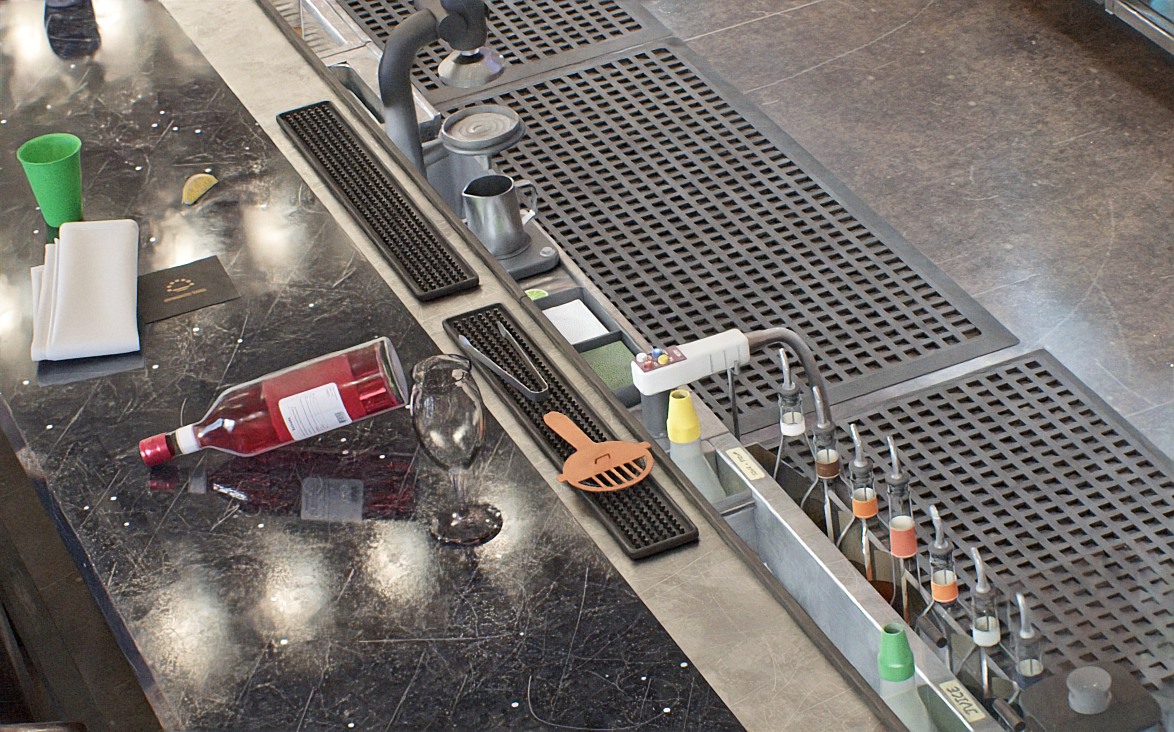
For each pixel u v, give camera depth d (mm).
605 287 6421
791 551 4314
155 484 3978
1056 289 6231
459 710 3528
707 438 4507
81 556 3920
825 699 3491
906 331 6151
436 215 4492
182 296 4355
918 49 7137
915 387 6002
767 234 6528
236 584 3778
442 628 3657
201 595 3768
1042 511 5609
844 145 6811
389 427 4023
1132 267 6265
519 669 3576
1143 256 6295
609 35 7355
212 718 3568
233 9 5132
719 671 3555
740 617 3632
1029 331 6117
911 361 6060
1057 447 5766
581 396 4034
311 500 3907
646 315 6321
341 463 3967
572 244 6599
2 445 6213
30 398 4183
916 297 6249
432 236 4424
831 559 4230
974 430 5844
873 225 6501
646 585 3705
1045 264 6313
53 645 5256
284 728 3538
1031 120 6805
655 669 3547
